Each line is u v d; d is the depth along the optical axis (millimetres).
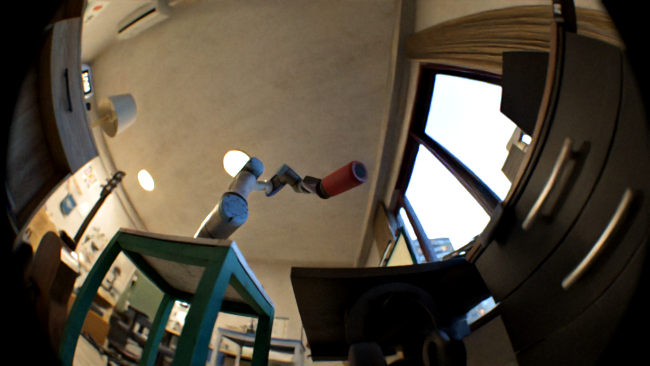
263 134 2190
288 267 3503
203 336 174
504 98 335
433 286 406
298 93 1940
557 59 91
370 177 2559
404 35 1482
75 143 246
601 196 61
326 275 352
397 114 1949
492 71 606
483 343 574
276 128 2156
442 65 1124
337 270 362
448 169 1178
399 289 291
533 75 187
